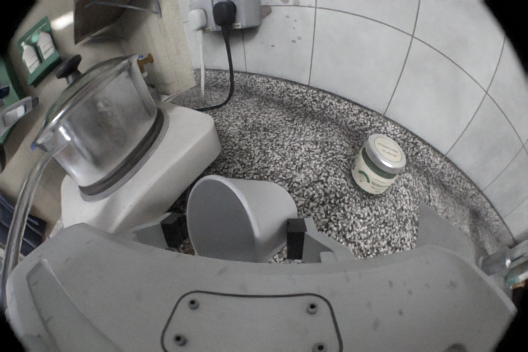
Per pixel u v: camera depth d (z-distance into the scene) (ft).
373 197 0.635
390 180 0.519
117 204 0.432
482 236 0.352
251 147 0.832
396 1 0.219
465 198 0.501
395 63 0.466
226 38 0.687
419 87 0.455
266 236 0.239
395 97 0.591
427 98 0.456
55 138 0.215
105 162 0.406
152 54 1.420
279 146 0.826
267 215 0.254
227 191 0.374
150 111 0.544
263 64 0.928
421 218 0.539
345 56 0.611
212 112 1.052
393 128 0.694
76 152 0.300
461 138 0.400
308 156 0.781
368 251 0.512
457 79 0.256
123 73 0.342
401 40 0.358
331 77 0.753
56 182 1.440
